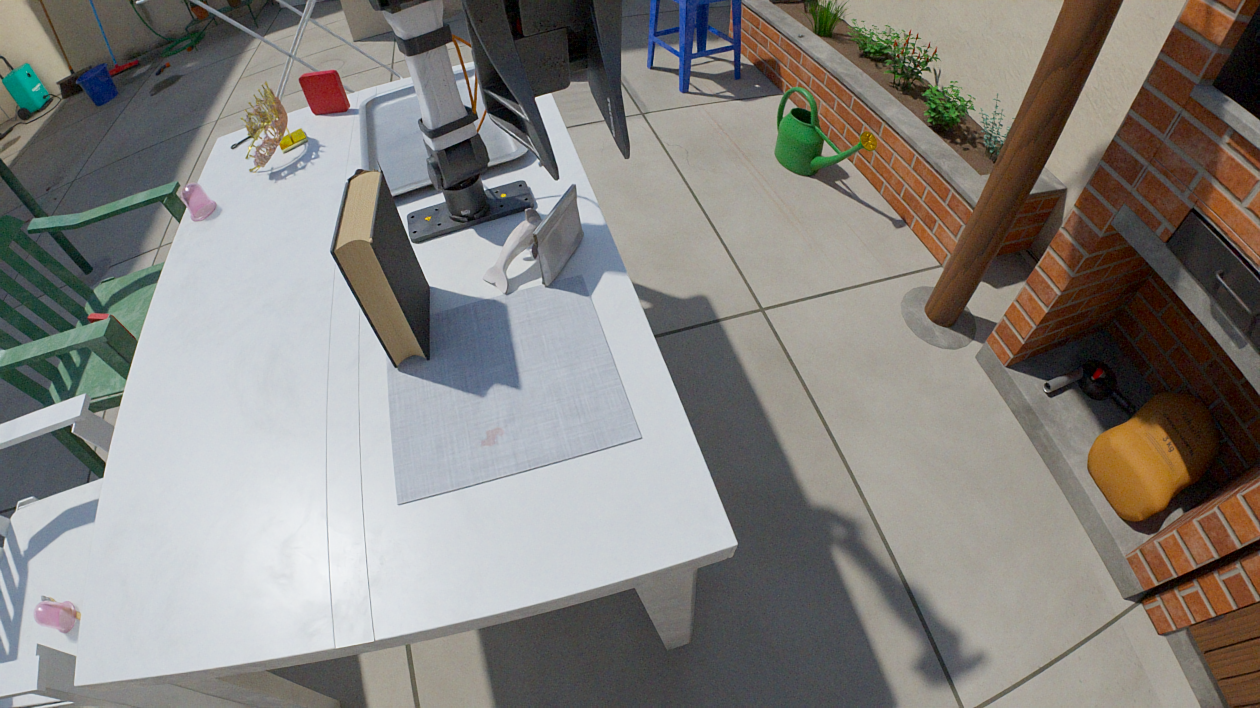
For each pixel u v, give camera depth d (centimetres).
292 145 102.6
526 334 70.7
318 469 60.7
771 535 125.7
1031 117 100.9
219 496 58.6
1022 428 137.5
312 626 50.2
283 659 48.7
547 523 56.6
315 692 96.3
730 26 267.7
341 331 72.8
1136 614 104.6
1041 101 96.9
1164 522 109.6
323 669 109.1
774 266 175.0
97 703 59.7
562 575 53.4
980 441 136.2
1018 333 131.9
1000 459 132.7
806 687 105.5
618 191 199.4
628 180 203.1
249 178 98.3
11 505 130.4
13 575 75.1
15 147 309.5
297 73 291.9
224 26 385.6
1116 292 126.4
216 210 92.9
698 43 259.9
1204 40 63.0
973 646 106.6
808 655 109.4
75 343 83.0
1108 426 127.0
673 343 158.6
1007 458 132.7
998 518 123.5
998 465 131.8
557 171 32.2
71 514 83.3
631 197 197.1
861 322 160.8
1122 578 107.3
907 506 127.5
